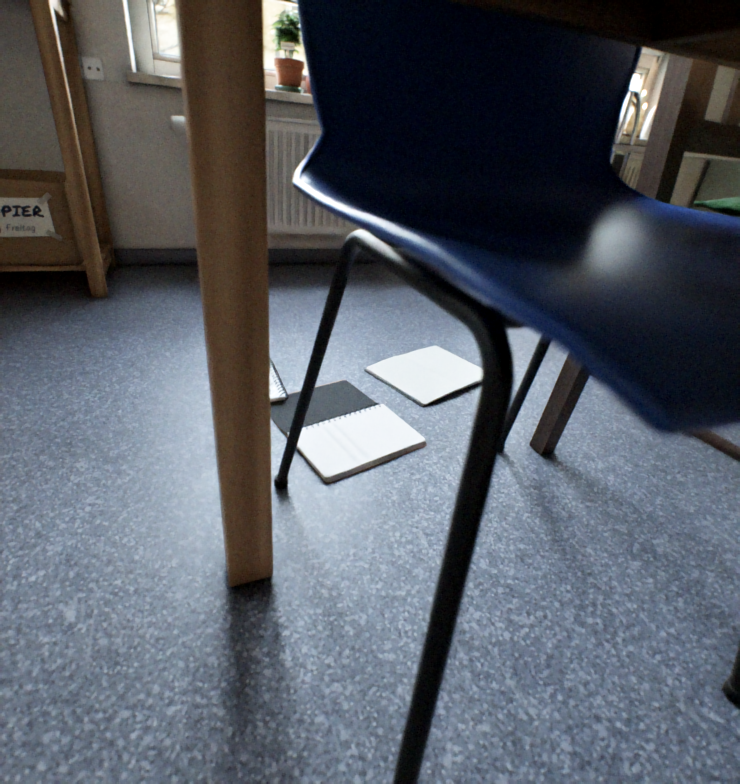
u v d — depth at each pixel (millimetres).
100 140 1537
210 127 325
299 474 768
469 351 1296
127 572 575
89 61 1431
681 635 566
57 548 597
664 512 765
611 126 558
